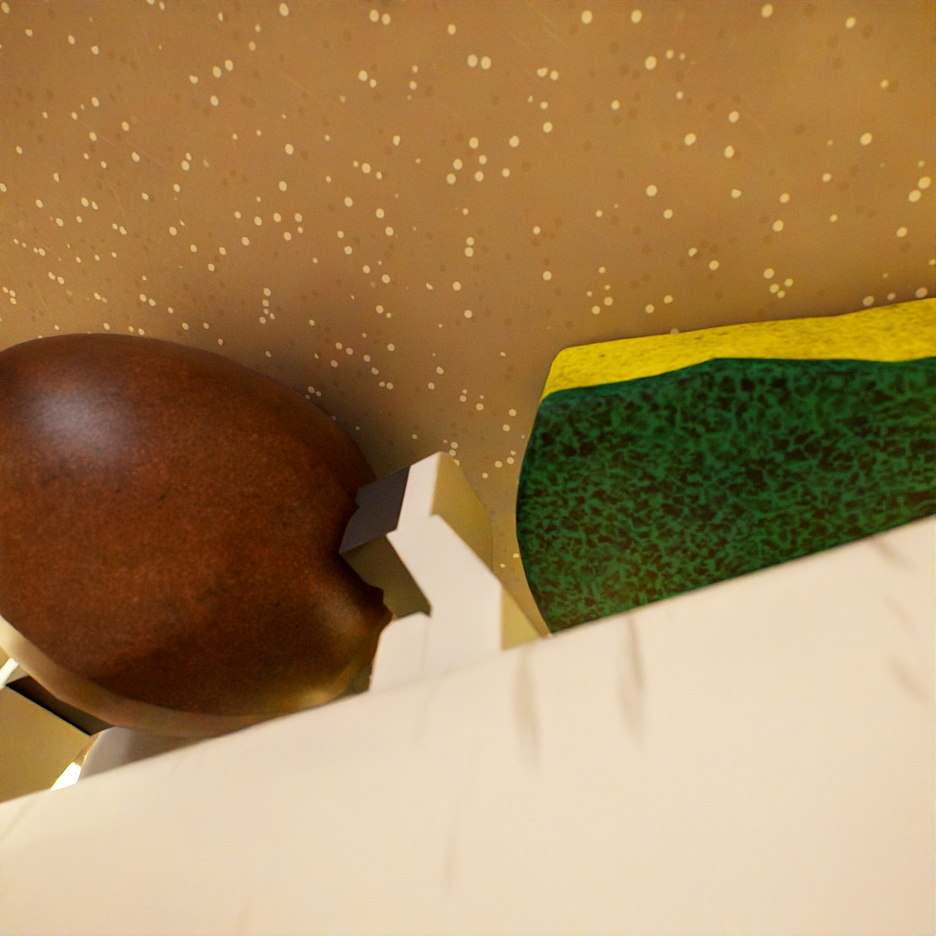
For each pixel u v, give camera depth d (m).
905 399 0.068
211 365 0.090
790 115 0.079
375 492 0.087
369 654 0.095
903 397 0.067
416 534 0.073
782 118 0.079
